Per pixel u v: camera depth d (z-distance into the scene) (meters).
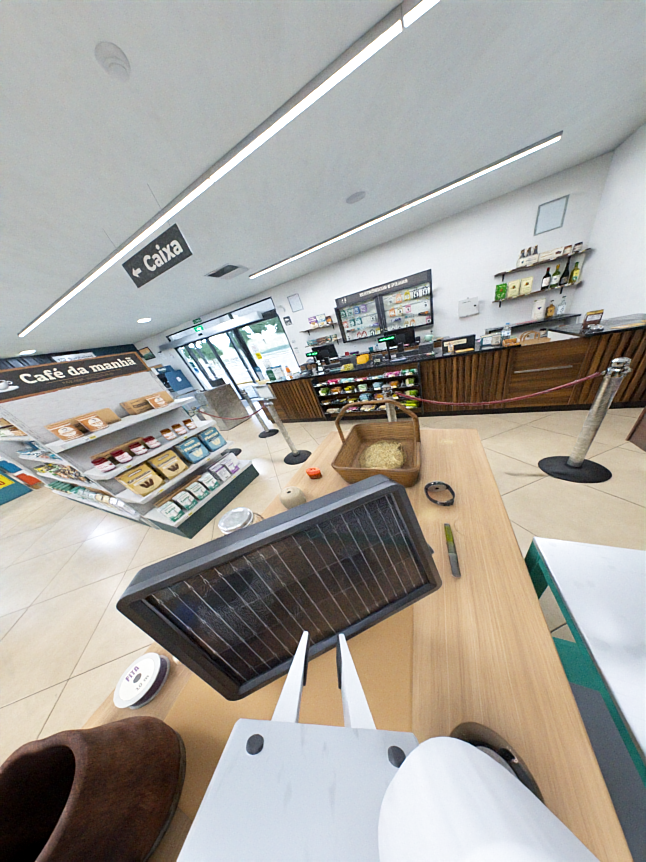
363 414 3.045
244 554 0.259
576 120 1.662
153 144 1.104
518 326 3.078
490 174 2.116
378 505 0.308
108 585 1.475
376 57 0.967
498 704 0.280
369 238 2.966
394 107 1.215
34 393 1.304
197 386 6.933
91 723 0.347
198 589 0.260
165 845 0.244
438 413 2.671
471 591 0.395
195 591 0.260
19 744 0.869
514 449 1.827
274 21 0.787
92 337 4.714
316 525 0.287
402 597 0.361
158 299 3.356
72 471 1.924
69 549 1.916
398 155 1.580
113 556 1.717
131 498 1.510
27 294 2.271
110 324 4.068
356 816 0.062
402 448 0.826
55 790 0.247
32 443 2.272
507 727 0.264
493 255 2.957
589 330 1.797
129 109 0.940
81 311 3.091
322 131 1.254
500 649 0.323
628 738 0.243
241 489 2.143
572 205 2.500
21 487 3.350
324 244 2.723
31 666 1.120
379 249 3.317
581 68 1.251
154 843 0.237
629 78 1.398
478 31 0.962
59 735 0.236
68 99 0.862
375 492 0.289
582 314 2.785
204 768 0.285
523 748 0.250
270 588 0.287
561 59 1.172
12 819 0.218
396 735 0.085
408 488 0.665
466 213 2.803
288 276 3.767
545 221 2.628
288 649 0.318
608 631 0.301
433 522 0.540
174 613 0.258
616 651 0.284
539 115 1.524
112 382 1.617
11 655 1.193
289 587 0.296
